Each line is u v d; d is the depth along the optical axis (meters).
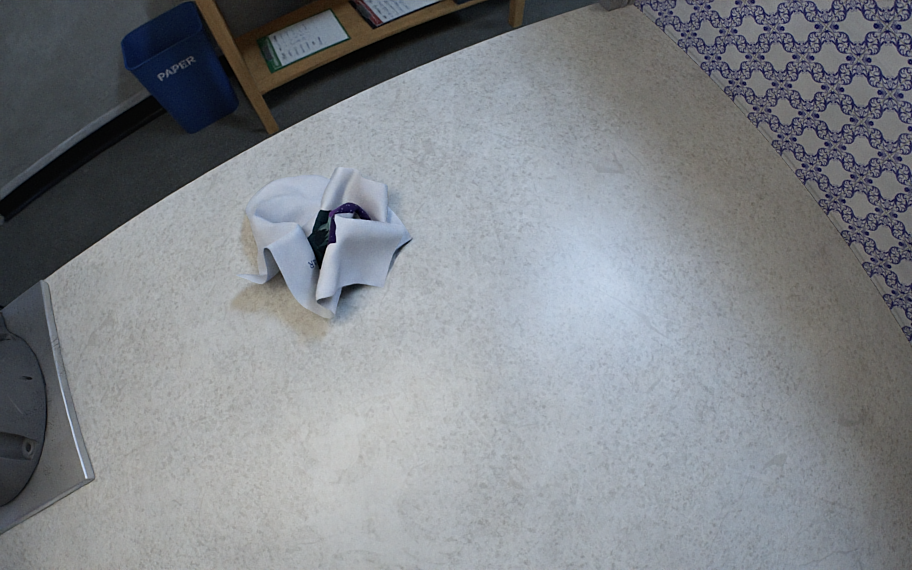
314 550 0.429
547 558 0.426
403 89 0.600
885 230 0.460
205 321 0.504
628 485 0.446
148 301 0.512
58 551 0.417
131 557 0.420
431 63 0.615
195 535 0.431
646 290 0.509
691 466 0.449
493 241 0.529
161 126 1.648
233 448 0.461
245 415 0.472
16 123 1.276
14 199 1.513
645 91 0.599
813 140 0.504
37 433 0.432
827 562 0.406
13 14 0.976
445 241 0.529
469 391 0.479
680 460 0.452
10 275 1.462
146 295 0.515
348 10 1.576
